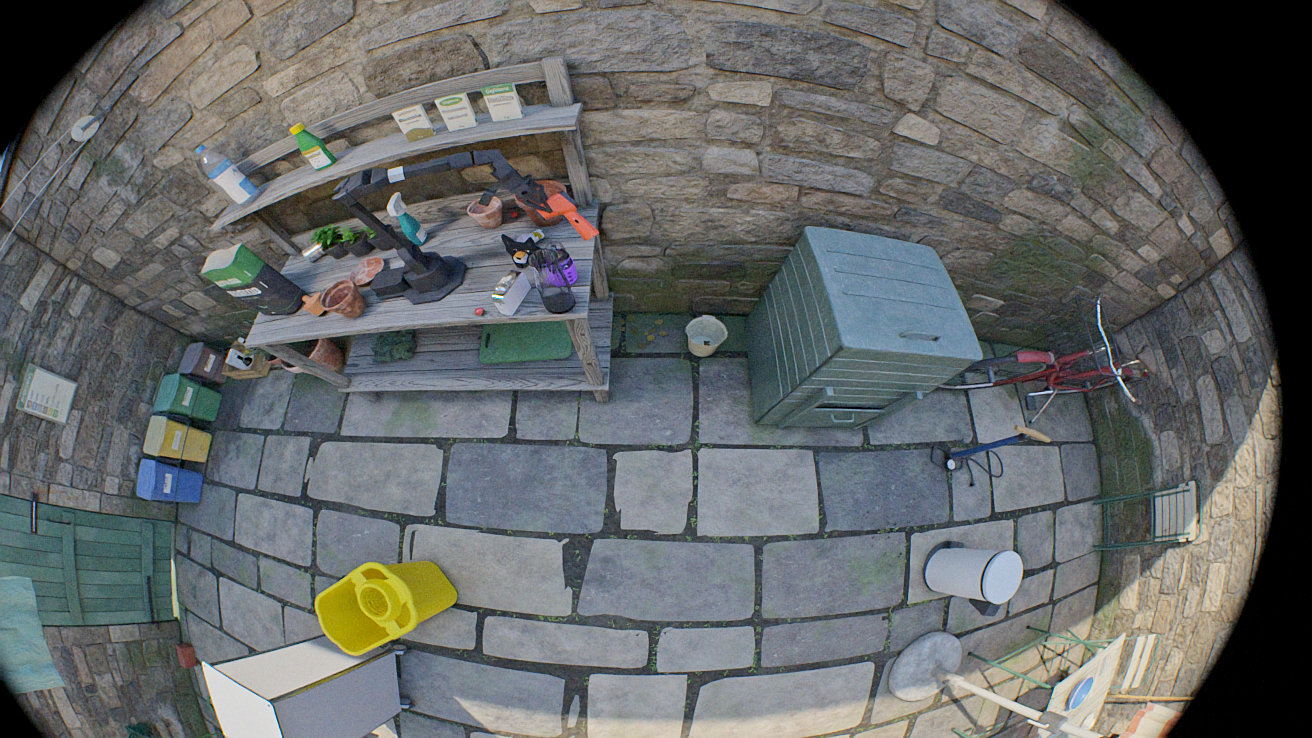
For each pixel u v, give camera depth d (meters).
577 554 1.548
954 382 1.609
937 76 0.377
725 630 1.379
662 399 1.732
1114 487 1.094
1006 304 1.278
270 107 0.519
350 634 1.181
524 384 1.558
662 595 1.458
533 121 0.661
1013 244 0.883
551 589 1.506
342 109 0.619
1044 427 1.442
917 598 1.297
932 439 1.534
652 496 1.599
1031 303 1.188
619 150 0.891
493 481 1.681
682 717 1.249
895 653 1.219
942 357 0.868
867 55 0.405
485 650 1.429
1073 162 0.360
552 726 1.276
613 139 0.850
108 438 1.243
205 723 1.167
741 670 1.305
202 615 1.527
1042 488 1.336
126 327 1.324
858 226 1.074
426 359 1.650
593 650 1.400
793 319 1.232
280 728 0.587
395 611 1.098
